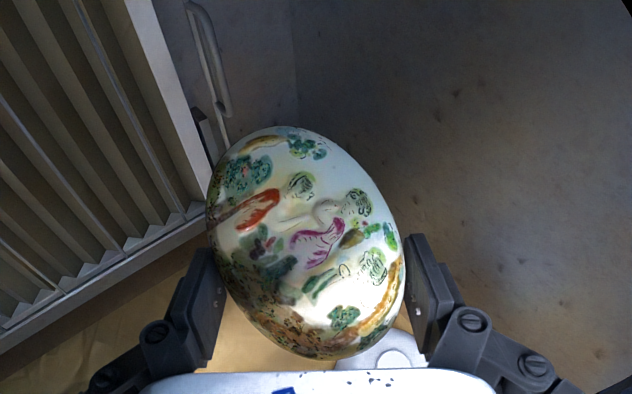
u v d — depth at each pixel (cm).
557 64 19.1
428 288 11.7
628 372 24.0
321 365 40.9
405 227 42.9
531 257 28.5
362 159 43.2
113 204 40.3
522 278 30.6
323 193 13.1
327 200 12.9
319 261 12.9
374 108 36.3
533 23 19.0
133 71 33.0
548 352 31.9
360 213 12.9
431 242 40.0
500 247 31.2
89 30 25.6
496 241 31.3
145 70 32.7
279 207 13.0
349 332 13.5
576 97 19.2
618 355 24.5
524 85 21.7
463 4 22.3
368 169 43.2
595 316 25.2
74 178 35.9
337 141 45.9
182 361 10.8
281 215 13.0
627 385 52.2
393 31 28.8
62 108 30.6
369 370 9.0
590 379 28.3
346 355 14.3
